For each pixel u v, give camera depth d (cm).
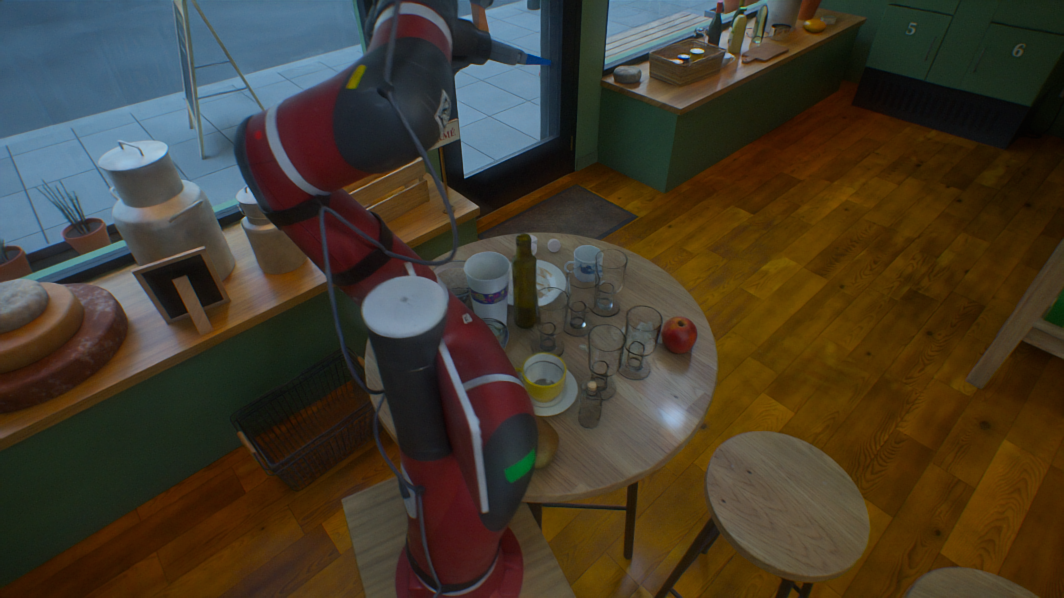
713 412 222.2
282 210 60.0
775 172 359.7
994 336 249.7
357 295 71.3
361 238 67.6
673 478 201.3
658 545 183.6
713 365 111.3
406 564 94.2
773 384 232.1
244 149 56.9
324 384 229.2
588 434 100.0
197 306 180.9
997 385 229.5
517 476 71.0
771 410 222.4
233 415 206.2
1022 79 350.5
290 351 209.7
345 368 223.8
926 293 271.5
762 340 250.7
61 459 171.5
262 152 56.2
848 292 273.2
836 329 254.8
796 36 390.1
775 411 222.0
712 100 328.6
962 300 267.4
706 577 176.0
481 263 114.4
